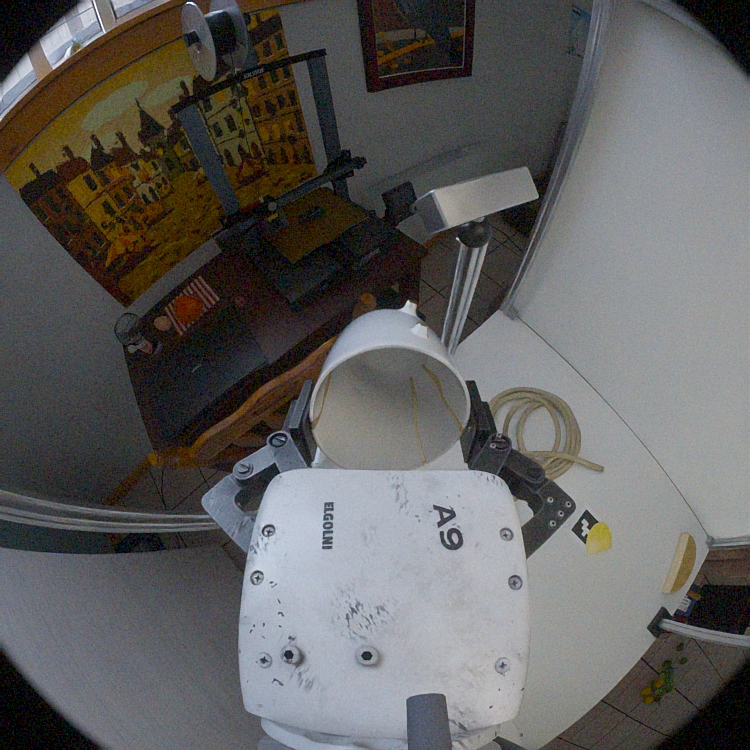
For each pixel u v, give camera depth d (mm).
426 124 1017
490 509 95
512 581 73
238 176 716
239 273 801
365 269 667
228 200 576
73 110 231
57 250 441
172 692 280
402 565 79
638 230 270
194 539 1142
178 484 1262
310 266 716
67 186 355
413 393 215
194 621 569
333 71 623
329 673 51
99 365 765
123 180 473
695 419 316
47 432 671
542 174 2041
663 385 359
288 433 145
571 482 456
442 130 1094
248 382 650
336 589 72
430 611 66
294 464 123
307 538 87
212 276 811
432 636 59
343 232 717
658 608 297
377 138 945
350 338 147
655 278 286
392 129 948
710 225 170
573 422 486
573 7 584
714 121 84
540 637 338
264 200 598
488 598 68
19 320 423
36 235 360
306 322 705
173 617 515
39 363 546
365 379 226
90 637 232
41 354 541
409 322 158
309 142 779
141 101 354
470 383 162
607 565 375
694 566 312
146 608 461
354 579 75
